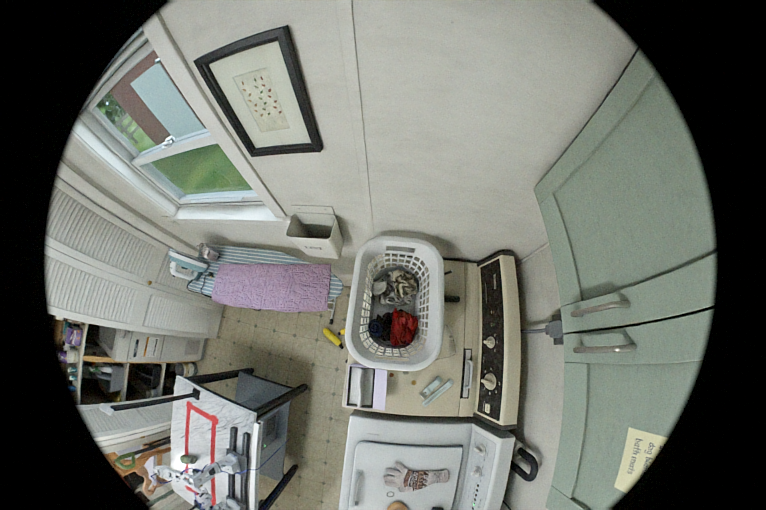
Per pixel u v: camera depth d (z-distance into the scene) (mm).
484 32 174
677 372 75
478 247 832
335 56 241
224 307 1779
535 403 588
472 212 613
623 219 186
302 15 172
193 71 219
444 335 821
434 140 392
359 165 490
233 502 502
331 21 185
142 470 551
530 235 670
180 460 552
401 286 824
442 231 754
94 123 252
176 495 677
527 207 531
